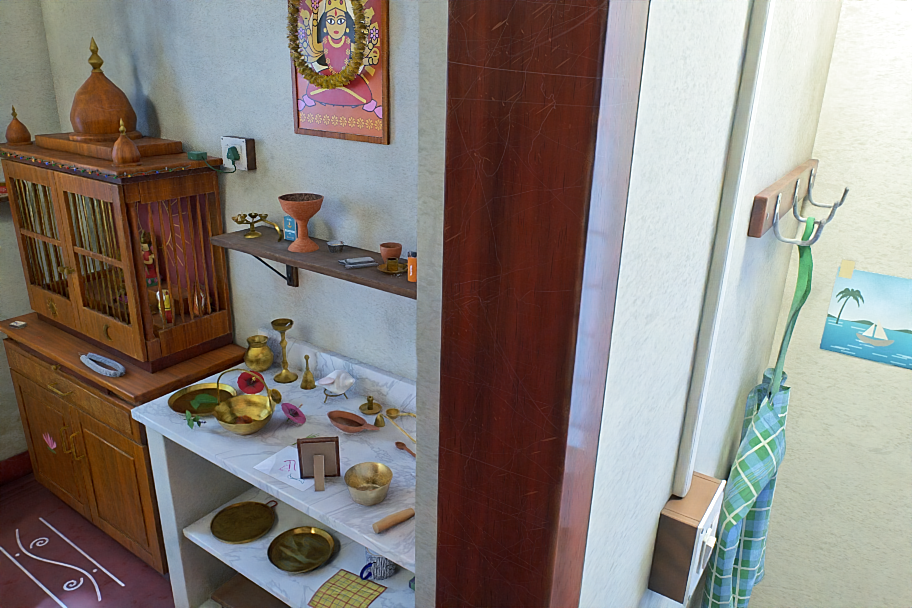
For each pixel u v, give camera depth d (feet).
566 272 1.135
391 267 5.682
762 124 2.104
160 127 7.710
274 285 7.304
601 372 1.316
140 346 6.970
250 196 7.124
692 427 2.082
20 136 7.592
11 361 8.377
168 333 7.183
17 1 8.251
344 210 6.387
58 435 8.182
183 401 6.567
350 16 5.683
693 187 1.581
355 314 6.696
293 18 5.856
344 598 6.045
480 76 1.125
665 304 1.601
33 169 7.273
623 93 1.096
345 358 6.887
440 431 1.410
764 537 3.216
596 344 1.255
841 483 3.657
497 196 1.171
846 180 3.250
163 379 7.018
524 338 1.222
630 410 1.550
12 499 9.104
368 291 6.502
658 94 1.237
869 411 3.476
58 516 8.813
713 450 2.733
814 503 3.773
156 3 7.145
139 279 6.802
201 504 6.990
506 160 1.141
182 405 6.493
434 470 1.715
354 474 5.333
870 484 3.571
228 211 7.411
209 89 7.030
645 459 1.780
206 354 7.629
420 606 1.903
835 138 3.228
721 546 2.935
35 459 8.885
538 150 1.102
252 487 7.560
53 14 8.367
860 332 3.395
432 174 1.461
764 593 4.101
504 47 1.086
